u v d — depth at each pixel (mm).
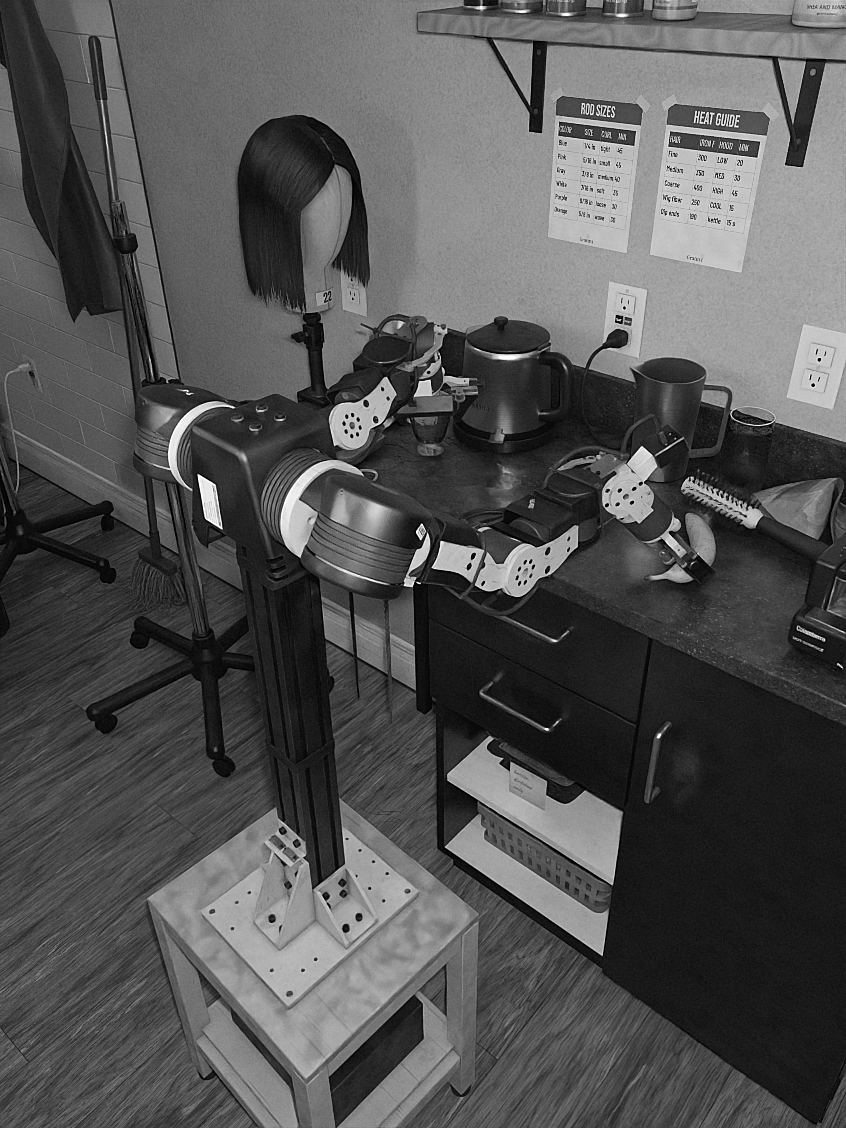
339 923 1321
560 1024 1703
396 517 832
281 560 935
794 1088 1463
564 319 1631
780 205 1316
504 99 1523
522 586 1037
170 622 2680
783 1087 1479
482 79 1533
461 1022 1465
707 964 1468
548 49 1438
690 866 1392
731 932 1398
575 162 1487
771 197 1319
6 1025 1725
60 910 1916
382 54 1639
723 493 1368
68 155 2293
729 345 1454
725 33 1108
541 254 1604
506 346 1506
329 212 1509
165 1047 1684
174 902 1373
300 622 1056
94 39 2057
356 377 1244
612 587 1264
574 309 1609
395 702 2393
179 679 2480
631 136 1410
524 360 1510
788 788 1203
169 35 1967
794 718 1148
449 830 1868
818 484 1324
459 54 1541
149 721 2354
